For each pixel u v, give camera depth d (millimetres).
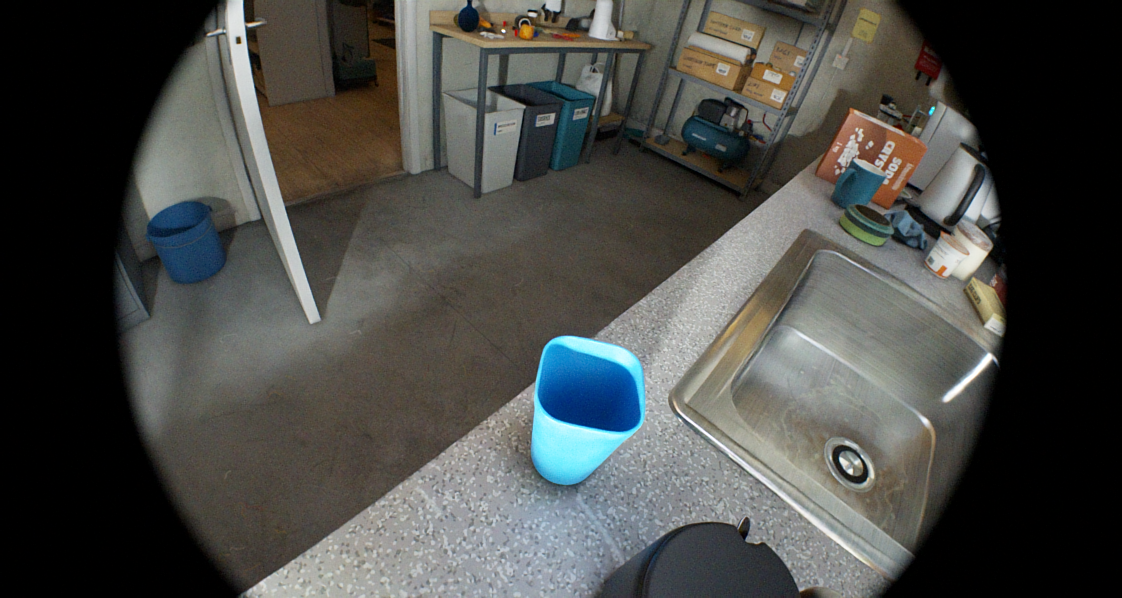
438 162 2445
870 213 690
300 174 2200
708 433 322
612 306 1790
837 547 262
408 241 1893
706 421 331
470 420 1257
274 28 2597
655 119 3585
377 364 1350
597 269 1983
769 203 723
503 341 1527
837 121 2606
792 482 299
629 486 281
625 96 3621
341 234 1848
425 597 208
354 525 229
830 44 2418
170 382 1120
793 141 2874
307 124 2742
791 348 678
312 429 1131
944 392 564
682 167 3256
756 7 2626
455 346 1469
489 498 259
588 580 230
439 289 1682
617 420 256
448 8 1945
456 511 249
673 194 2816
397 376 1330
